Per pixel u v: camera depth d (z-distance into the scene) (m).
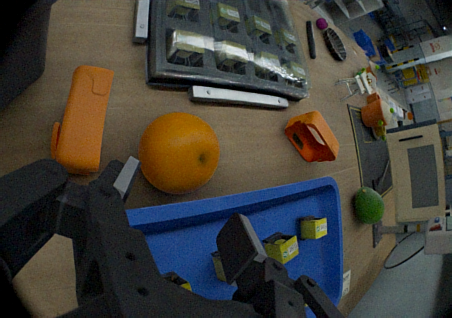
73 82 0.128
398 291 0.478
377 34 5.599
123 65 0.208
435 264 0.511
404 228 0.502
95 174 0.181
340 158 0.462
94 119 0.136
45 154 0.151
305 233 0.320
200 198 0.247
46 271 0.131
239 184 0.283
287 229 0.323
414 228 0.479
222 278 0.222
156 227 0.196
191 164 0.174
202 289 0.226
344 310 0.426
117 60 0.204
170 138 0.169
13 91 0.117
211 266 0.239
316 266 0.360
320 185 0.339
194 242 0.231
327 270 0.368
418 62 3.809
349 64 0.614
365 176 0.543
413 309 0.366
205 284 0.230
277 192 0.276
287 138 0.354
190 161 0.173
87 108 0.133
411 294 0.432
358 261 0.481
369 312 0.442
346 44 0.646
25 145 0.137
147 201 0.209
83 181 0.172
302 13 0.481
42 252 0.133
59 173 0.054
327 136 0.321
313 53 0.438
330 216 0.372
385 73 4.605
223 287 0.243
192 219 0.215
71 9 0.166
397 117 1.198
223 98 0.271
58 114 0.161
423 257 0.596
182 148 0.169
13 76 0.102
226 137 0.281
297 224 0.339
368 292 0.540
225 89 0.274
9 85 0.105
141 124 0.216
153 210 0.181
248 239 0.104
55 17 0.153
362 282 0.496
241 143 0.294
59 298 0.131
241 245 0.106
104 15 0.193
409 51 3.778
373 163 0.600
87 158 0.131
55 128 0.124
